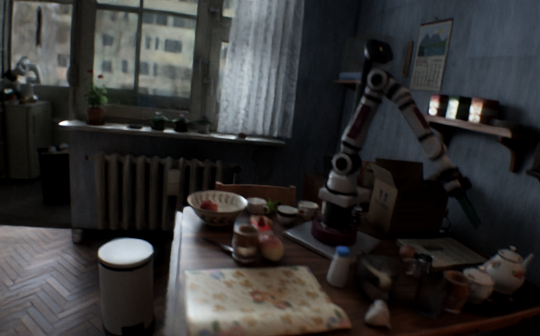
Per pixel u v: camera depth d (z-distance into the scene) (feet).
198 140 7.962
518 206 3.751
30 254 6.695
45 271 6.230
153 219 7.617
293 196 4.897
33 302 5.298
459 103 4.321
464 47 4.724
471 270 2.970
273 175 8.683
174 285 2.824
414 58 5.901
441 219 4.415
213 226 3.927
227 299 2.599
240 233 3.117
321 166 8.957
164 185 7.517
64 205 9.447
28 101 10.585
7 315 4.839
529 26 3.645
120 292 4.749
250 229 3.324
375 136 7.057
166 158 7.536
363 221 4.730
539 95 3.535
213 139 7.553
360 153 7.630
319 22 7.915
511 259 3.051
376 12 7.251
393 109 6.476
